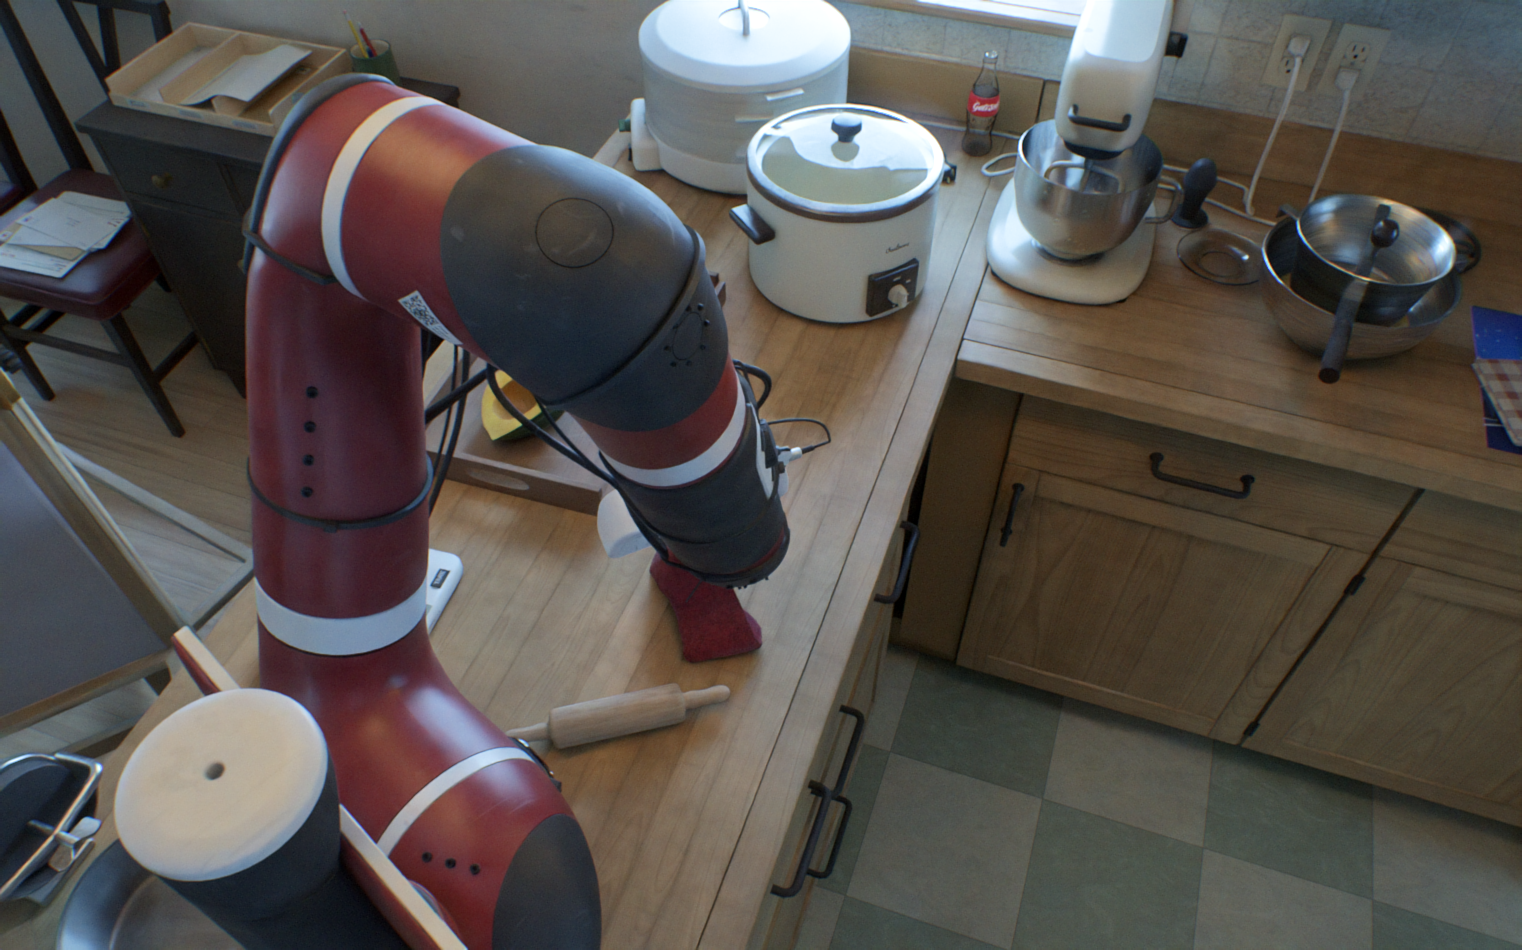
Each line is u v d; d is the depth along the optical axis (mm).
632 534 1030
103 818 1069
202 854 401
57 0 2361
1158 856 1972
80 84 2613
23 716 1554
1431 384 1460
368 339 568
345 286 515
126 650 1591
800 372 1479
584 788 1089
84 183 2587
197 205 2202
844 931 1890
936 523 1858
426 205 463
